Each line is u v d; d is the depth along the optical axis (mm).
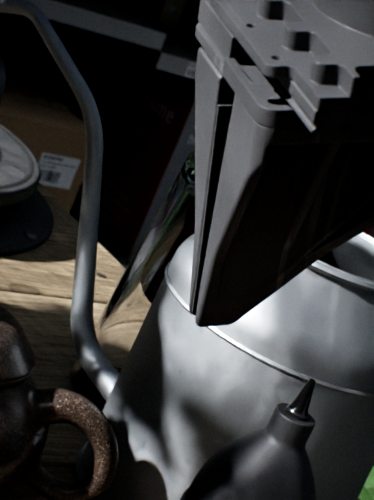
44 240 989
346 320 623
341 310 623
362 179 402
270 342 615
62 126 2902
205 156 402
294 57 359
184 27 3343
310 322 617
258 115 361
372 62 349
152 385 650
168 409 641
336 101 342
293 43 362
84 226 739
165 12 3230
